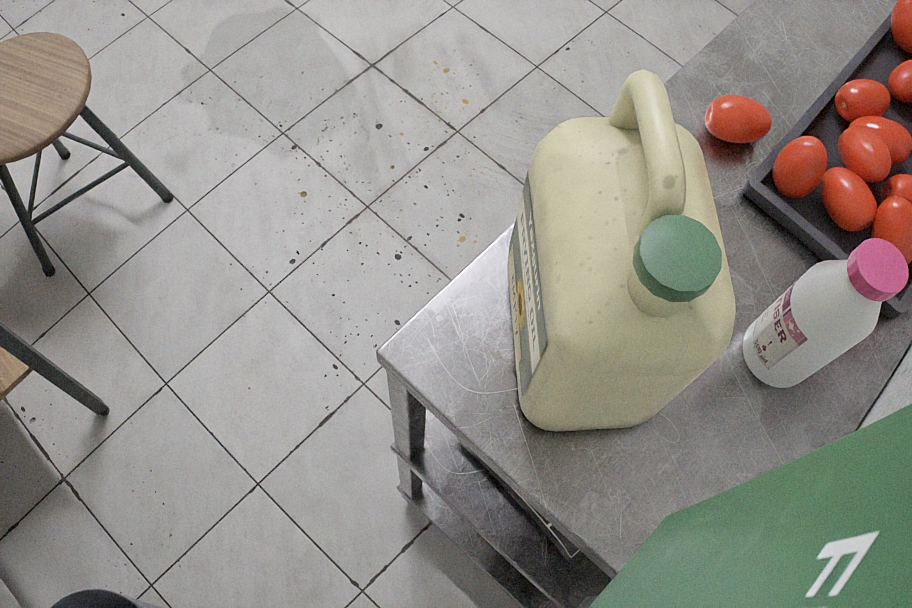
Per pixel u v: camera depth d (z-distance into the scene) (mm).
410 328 693
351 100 1876
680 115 797
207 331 1635
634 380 515
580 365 489
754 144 787
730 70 826
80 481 1499
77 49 1353
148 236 1716
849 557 159
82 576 1426
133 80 1887
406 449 998
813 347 589
